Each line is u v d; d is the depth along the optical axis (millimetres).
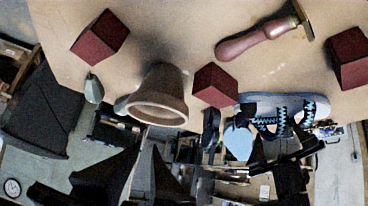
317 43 148
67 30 201
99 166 92
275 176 222
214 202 2787
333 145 1347
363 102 214
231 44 174
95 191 81
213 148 355
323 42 142
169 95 216
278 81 250
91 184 76
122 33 188
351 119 301
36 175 1421
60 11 161
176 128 3772
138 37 214
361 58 92
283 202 184
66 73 350
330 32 124
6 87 937
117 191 105
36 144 819
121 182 112
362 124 1019
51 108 980
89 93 352
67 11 163
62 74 358
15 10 766
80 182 77
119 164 102
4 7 696
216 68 241
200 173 2903
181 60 254
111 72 322
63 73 352
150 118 302
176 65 269
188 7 156
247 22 159
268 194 1917
